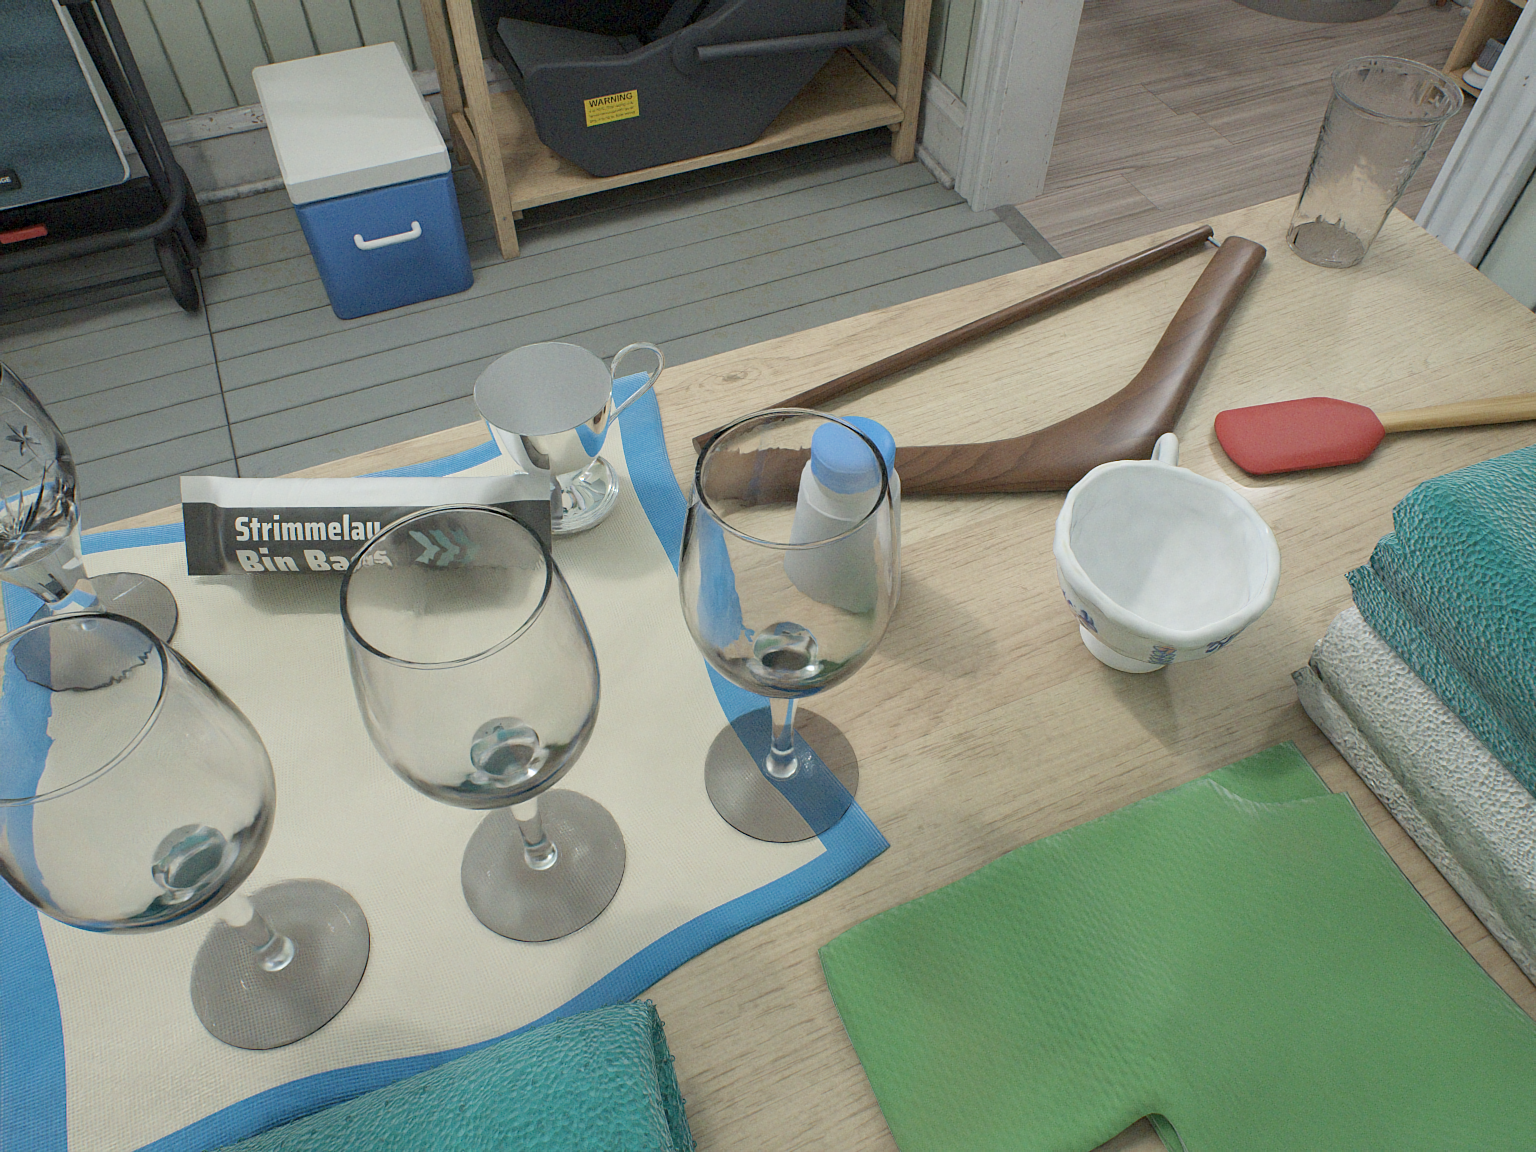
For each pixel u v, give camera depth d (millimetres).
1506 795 458
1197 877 497
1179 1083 441
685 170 2261
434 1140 383
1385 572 472
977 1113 442
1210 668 579
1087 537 577
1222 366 721
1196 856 503
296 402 1990
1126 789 536
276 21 2188
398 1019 467
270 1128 441
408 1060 457
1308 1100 442
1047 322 746
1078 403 699
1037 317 749
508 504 592
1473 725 458
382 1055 458
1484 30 2589
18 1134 439
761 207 2363
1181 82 2690
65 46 1775
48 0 1740
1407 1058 451
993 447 656
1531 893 460
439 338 2099
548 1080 391
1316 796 530
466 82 1965
